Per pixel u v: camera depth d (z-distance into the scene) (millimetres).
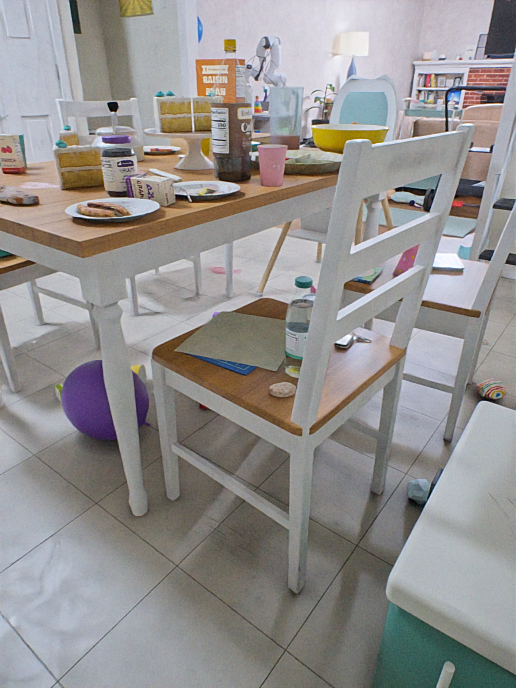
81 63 3899
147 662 912
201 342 1086
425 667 683
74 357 1929
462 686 653
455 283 1434
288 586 1045
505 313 2324
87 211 896
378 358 1034
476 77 8142
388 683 750
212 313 2308
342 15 6575
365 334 1134
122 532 1176
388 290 862
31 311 2318
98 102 2255
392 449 1450
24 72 2974
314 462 1398
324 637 954
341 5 6488
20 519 1210
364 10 6971
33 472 1356
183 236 1057
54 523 1199
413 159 712
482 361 1917
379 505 1256
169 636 955
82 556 1116
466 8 8099
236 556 1118
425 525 727
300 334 908
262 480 1333
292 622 981
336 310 711
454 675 654
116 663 910
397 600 655
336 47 6685
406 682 722
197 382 975
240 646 938
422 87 8741
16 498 1271
